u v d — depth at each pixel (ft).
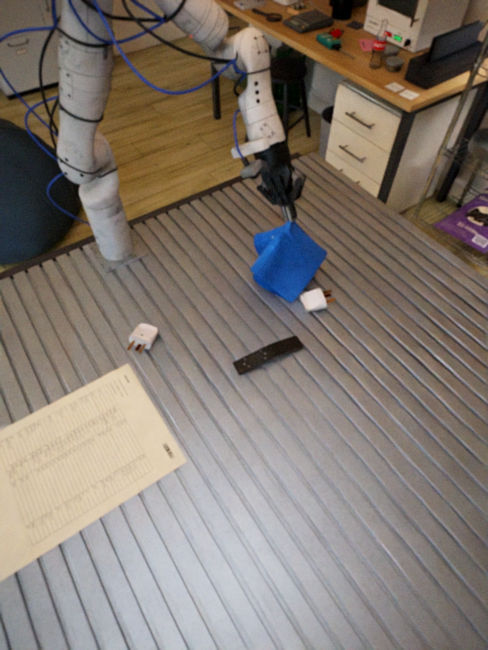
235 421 2.911
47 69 10.262
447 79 5.729
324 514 2.561
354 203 4.331
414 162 6.903
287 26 6.848
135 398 3.007
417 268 3.762
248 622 2.245
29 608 2.311
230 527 2.516
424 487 2.655
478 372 3.142
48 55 10.081
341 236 4.002
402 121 5.767
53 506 2.581
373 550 2.447
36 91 10.582
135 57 11.803
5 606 2.283
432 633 2.220
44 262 3.789
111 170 3.193
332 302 3.530
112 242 3.597
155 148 9.169
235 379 3.100
